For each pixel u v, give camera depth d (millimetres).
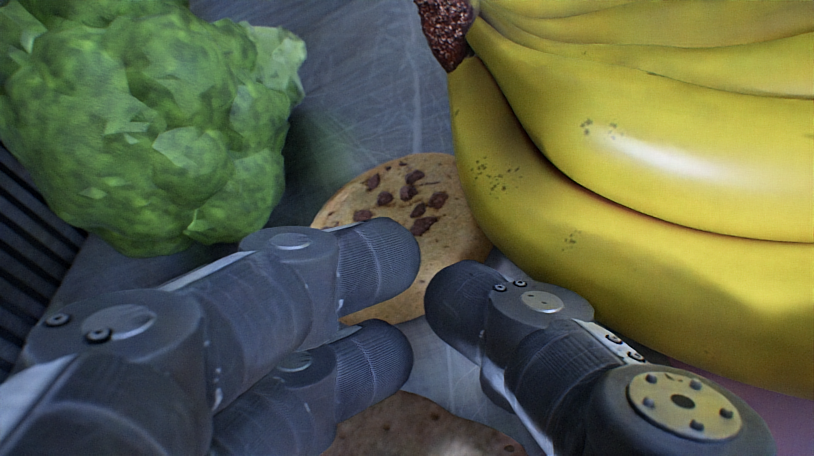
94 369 65
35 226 342
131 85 194
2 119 206
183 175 208
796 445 113
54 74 189
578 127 131
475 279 134
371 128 292
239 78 217
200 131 210
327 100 343
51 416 57
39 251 338
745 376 112
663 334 121
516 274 179
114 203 210
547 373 103
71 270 336
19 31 196
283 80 313
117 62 193
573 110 132
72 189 204
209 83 200
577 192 143
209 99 204
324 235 117
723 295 111
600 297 132
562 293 127
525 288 129
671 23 173
